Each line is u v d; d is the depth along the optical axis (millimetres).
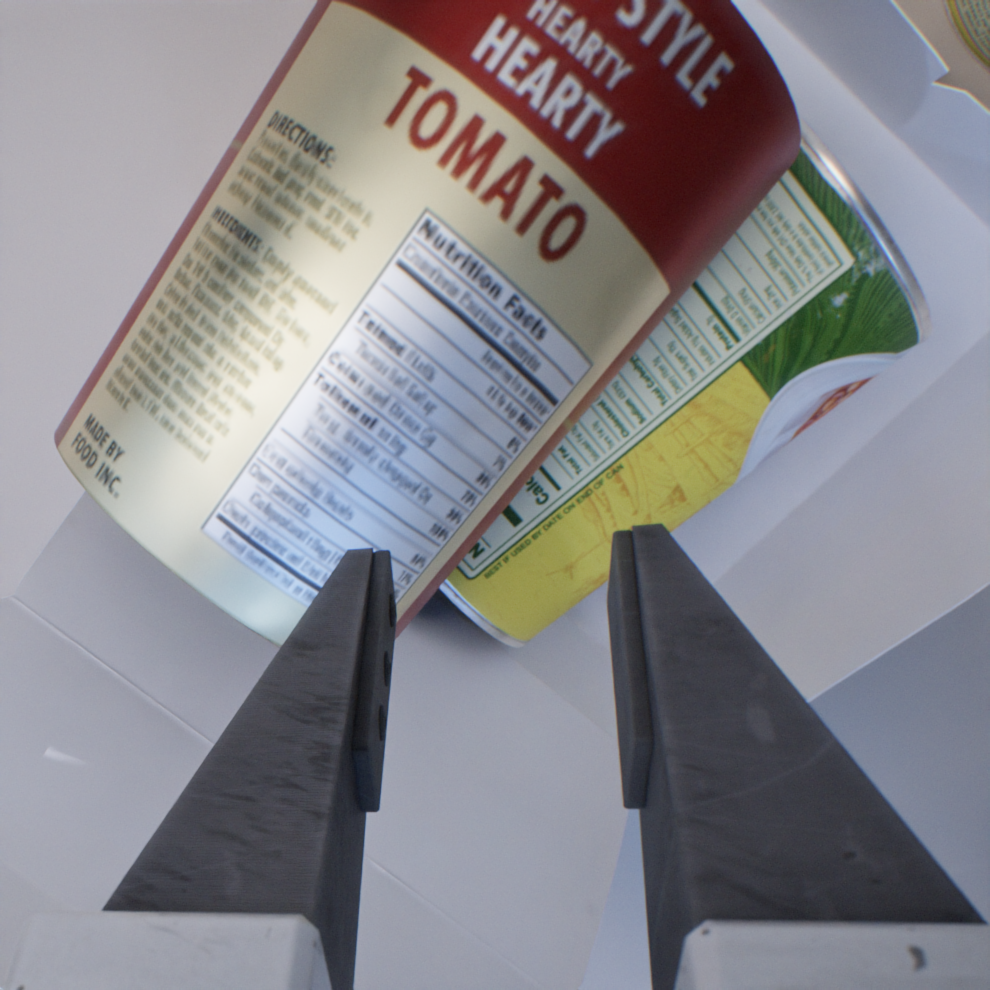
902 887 80
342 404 180
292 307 178
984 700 316
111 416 199
